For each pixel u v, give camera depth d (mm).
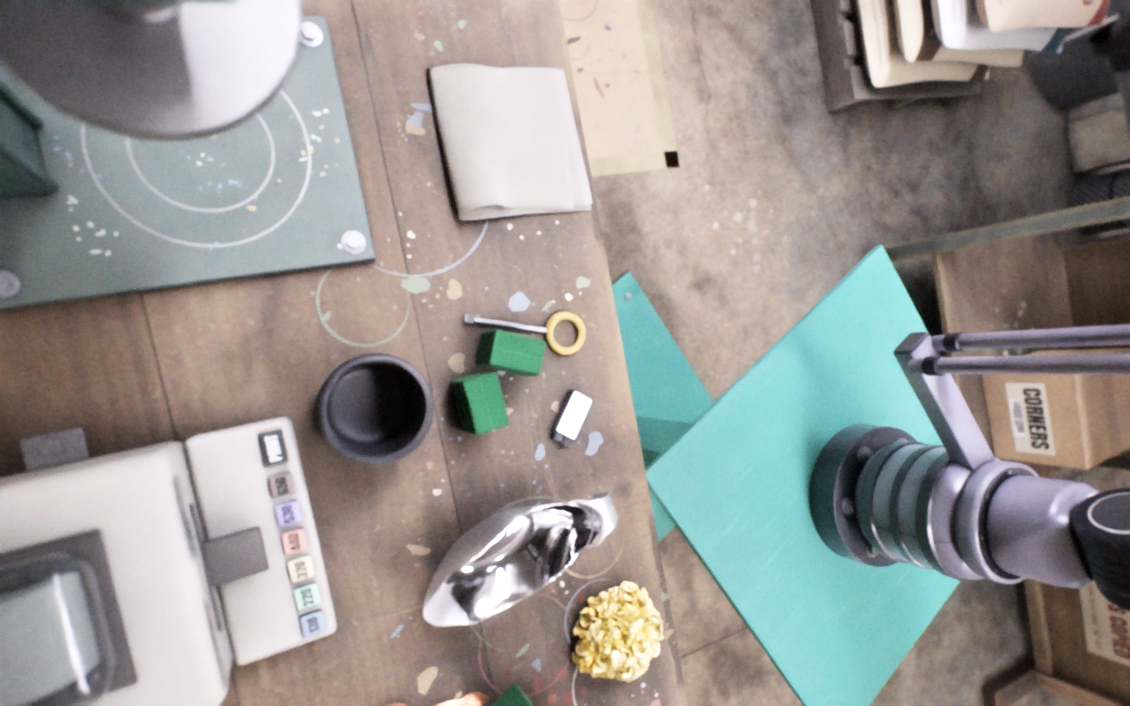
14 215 474
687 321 1801
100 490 417
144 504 427
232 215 532
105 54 298
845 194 2048
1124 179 2381
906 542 798
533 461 651
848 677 935
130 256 503
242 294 545
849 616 936
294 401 561
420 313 606
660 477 808
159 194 511
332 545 573
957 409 745
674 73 1790
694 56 1818
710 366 1832
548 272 659
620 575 690
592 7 1687
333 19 576
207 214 525
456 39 622
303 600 521
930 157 2210
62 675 384
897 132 2146
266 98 326
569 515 609
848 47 1912
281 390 557
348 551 578
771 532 879
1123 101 415
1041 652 2313
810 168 1990
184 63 310
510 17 644
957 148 2267
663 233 1772
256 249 539
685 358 1781
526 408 648
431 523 608
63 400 495
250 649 510
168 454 452
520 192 638
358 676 581
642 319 1727
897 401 980
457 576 611
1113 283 2089
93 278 493
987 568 726
